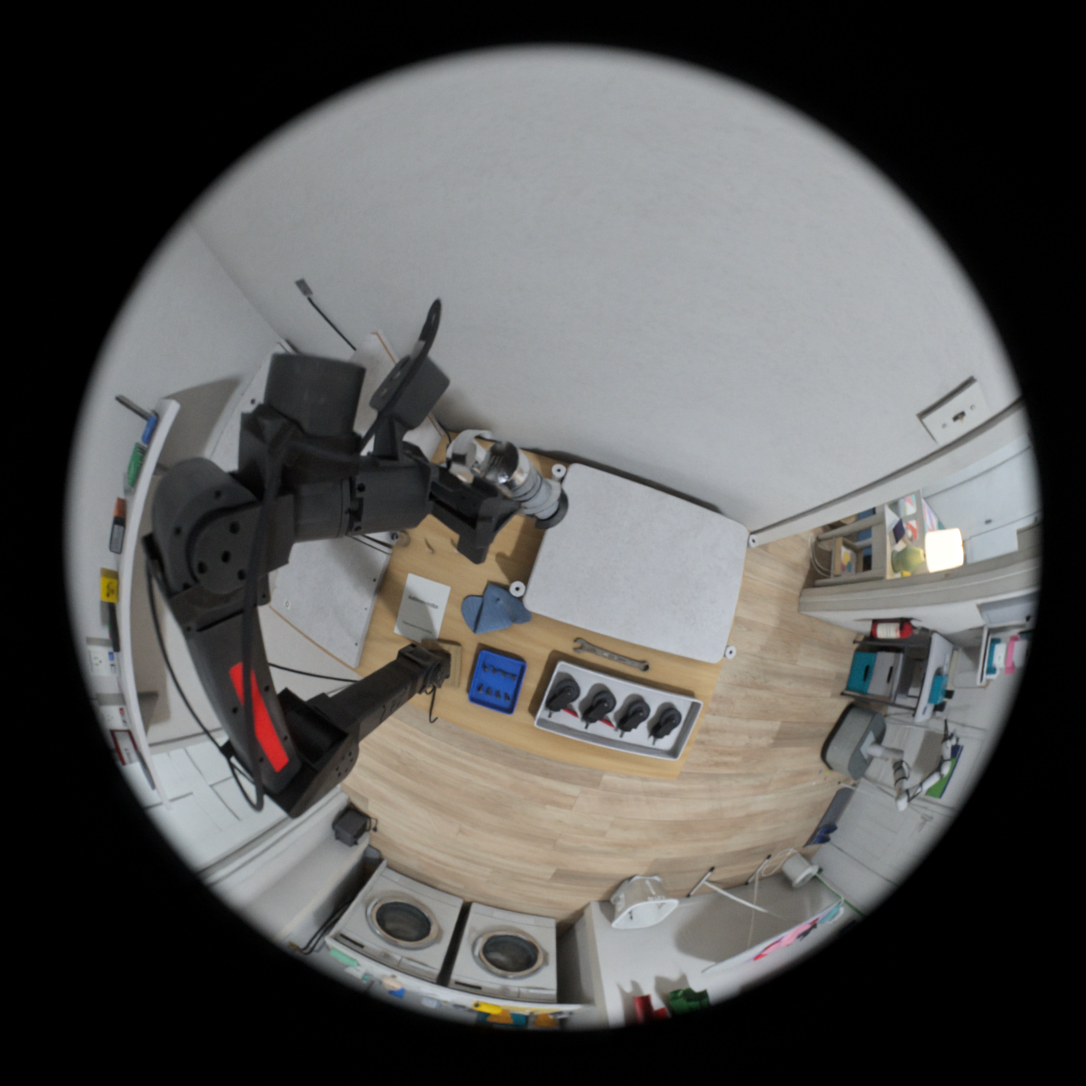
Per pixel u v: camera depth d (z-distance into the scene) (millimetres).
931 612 470
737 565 520
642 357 317
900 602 602
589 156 93
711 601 506
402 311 323
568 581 514
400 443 173
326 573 573
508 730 528
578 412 482
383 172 95
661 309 238
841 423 242
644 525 536
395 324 352
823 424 264
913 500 908
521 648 565
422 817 1053
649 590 511
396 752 1146
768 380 258
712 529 535
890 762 731
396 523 188
